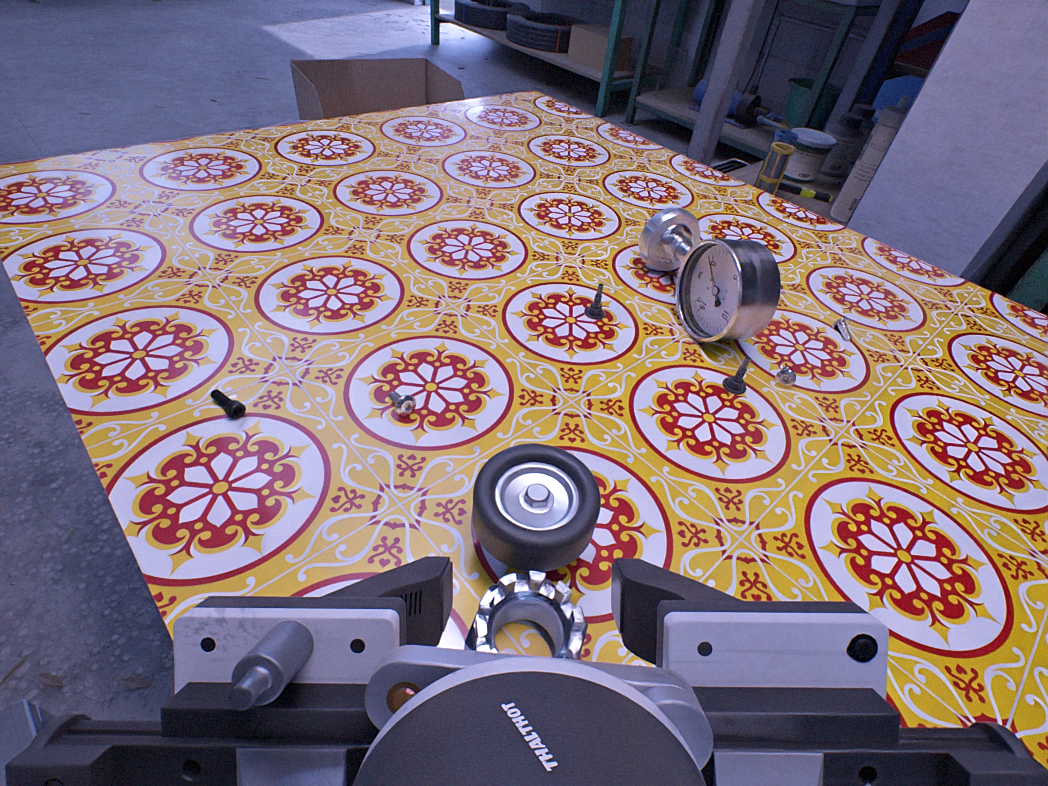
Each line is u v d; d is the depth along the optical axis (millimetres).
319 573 255
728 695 102
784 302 482
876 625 105
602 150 707
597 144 722
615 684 80
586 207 577
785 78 2948
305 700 99
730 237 565
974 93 599
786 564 288
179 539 259
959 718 241
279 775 89
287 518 274
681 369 397
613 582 175
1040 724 243
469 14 3590
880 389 407
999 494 342
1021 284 862
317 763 92
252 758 93
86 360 336
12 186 475
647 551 284
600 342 409
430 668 87
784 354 425
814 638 105
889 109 981
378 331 389
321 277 429
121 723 101
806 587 279
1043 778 91
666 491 314
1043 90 560
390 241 481
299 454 303
